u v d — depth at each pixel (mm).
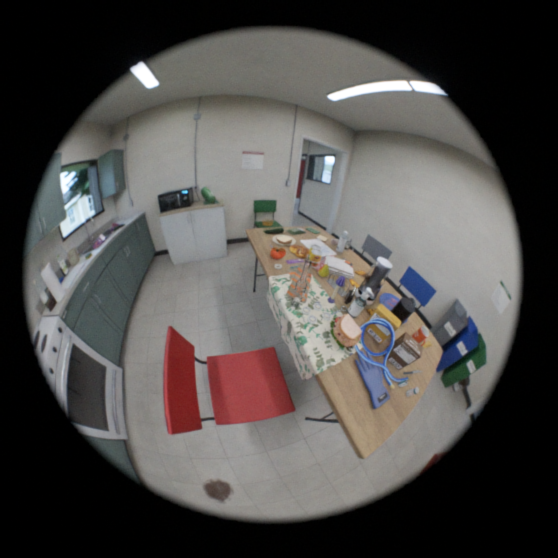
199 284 1765
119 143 626
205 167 1638
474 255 504
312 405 814
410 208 1416
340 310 682
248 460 402
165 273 1853
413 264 1585
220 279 1879
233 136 1445
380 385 353
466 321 511
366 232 2431
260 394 577
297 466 359
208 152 1496
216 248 2131
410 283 1036
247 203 2271
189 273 1910
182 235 1787
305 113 1367
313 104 1116
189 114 930
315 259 924
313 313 670
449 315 769
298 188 5663
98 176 614
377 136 1330
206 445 449
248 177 1980
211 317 1414
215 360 696
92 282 576
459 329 564
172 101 615
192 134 1197
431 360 379
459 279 791
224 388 577
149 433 330
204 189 1646
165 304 1435
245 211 2353
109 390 344
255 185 2107
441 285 1107
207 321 1368
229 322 1398
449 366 604
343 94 610
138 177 1227
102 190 803
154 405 576
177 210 1537
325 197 3317
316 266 963
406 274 1077
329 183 2991
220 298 1629
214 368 657
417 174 1053
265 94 953
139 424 349
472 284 561
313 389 928
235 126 1335
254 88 780
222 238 2064
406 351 370
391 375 380
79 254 588
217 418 436
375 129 1243
